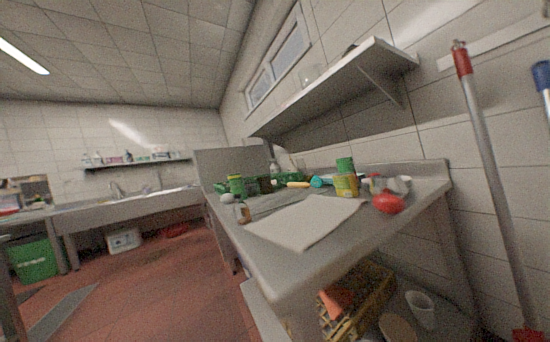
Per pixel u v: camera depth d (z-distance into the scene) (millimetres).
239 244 312
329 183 755
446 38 476
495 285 514
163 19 1269
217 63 1876
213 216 1212
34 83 1733
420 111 567
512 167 433
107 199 2206
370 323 565
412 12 524
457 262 536
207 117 3050
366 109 726
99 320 961
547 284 431
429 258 655
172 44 1515
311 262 224
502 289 503
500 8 392
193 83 2200
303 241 275
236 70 1917
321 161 1056
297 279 196
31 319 1058
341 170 610
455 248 533
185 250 1713
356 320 529
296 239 284
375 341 516
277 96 1310
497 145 445
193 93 2462
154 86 2127
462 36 451
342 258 230
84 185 2123
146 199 1946
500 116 430
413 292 585
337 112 860
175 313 924
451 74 485
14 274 1767
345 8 698
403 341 456
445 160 537
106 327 904
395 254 776
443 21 473
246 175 1392
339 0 711
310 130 1074
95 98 2188
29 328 985
